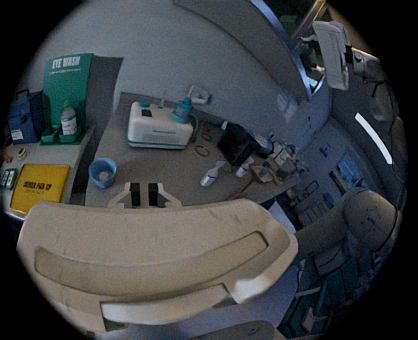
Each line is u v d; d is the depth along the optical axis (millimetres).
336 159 1625
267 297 134
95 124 423
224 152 523
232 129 457
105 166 200
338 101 963
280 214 394
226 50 412
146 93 467
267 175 595
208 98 627
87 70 180
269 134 1138
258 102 770
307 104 988
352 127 987
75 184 590
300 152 2338
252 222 79
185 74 469
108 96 376
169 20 213
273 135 1114
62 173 195
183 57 393
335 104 1128
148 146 308
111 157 237
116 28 142
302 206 2356
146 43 273
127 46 244
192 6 153
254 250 57
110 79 322
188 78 492
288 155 861
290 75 391
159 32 251
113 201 70
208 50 395
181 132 326
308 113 1153
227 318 88
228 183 393
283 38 170
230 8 128
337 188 1587
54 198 138
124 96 411
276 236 64
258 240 65
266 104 811
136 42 248
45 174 137
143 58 326
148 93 472
